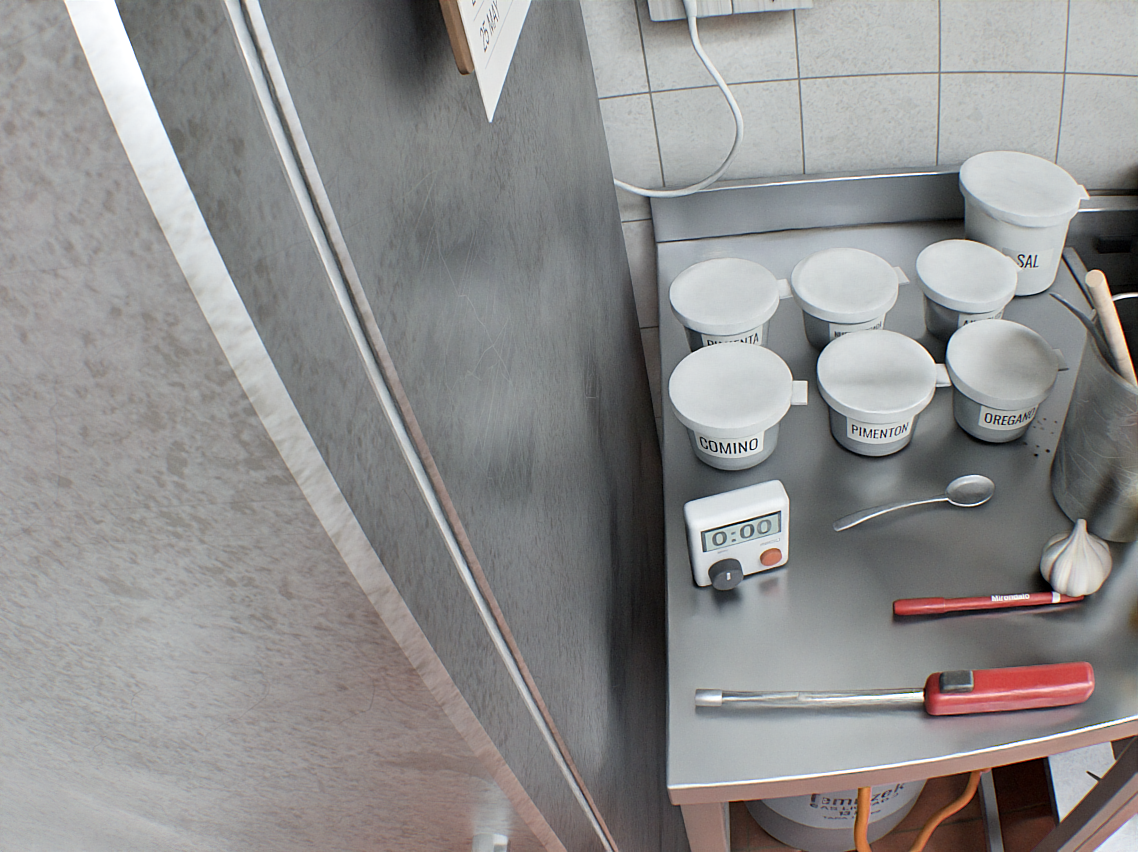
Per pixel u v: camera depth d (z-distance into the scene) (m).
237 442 0.160
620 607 0.598
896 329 0.767
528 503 0.349
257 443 0.160
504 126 0.366
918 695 0.499
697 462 0.696
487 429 0.298
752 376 0.665
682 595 0.609
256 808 0.330
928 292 0.709
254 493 0.171
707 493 0.672
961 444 0.657
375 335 0.206
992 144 0.826
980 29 0.736
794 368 0.754
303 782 0.295
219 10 0.133
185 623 0.213
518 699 0.300
